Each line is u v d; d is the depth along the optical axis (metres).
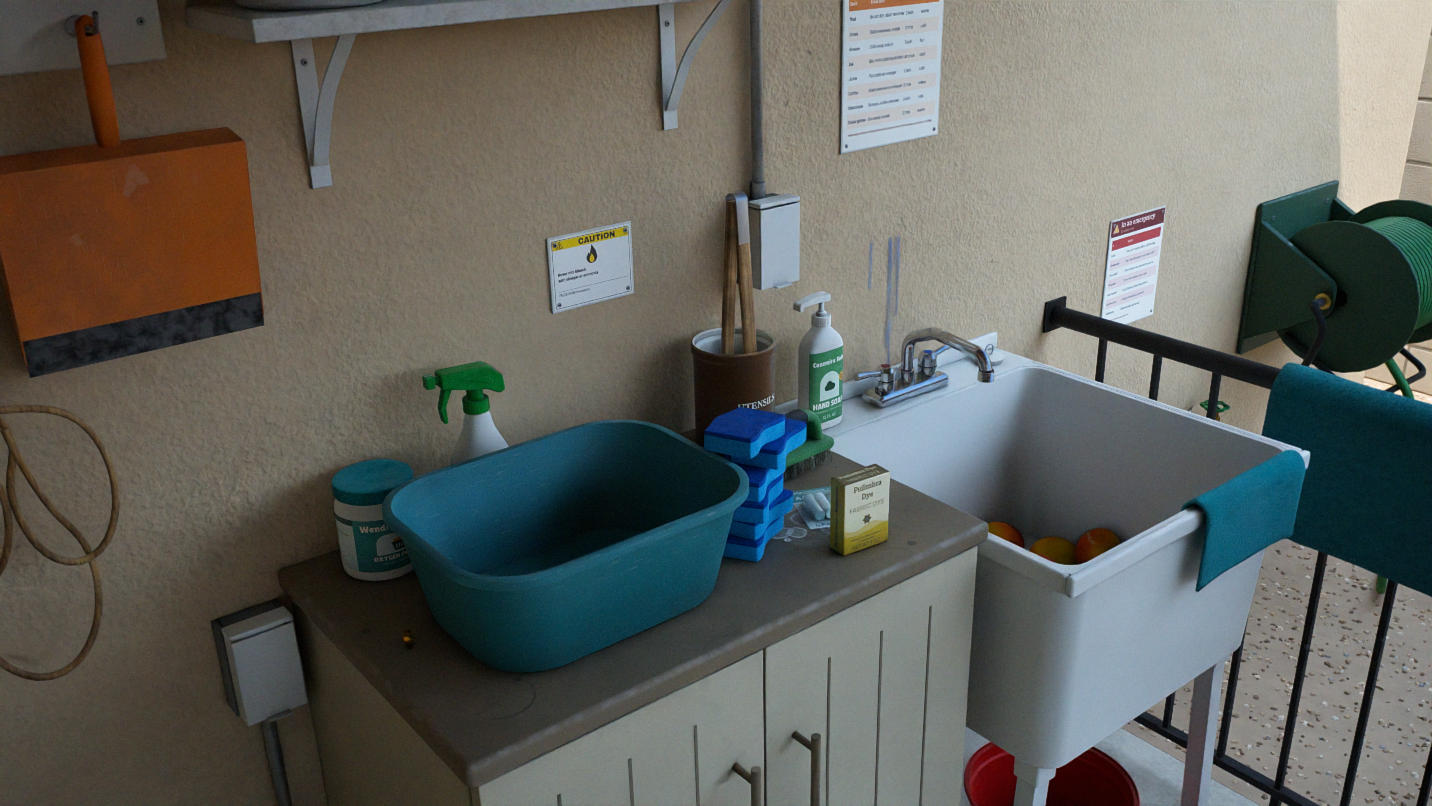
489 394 1.691
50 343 1.277
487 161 1.587
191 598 1.512
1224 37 2.536
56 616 1.418
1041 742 1.743
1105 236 2.481
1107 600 1.677
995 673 1.765
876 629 1.562
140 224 1.278
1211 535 1.747
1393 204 2.874
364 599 1.494
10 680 1.407
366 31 1.237
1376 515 1.994
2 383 1.312
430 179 1.545
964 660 1.708
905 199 2.089
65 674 1.363
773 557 1.564
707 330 1.864
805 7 1.835
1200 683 2.087
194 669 1.542
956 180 2.155
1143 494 2.134
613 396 1.826
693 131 1.775
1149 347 2.272
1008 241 2.294
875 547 1.581
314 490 1.572
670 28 1.693
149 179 1.263
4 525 1.290
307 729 1.668
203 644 1.540
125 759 1.520
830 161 1.957
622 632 1.392
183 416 1.441
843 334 2.092
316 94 1.422
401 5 1.262
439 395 1.644
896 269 2.126
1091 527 2.236
